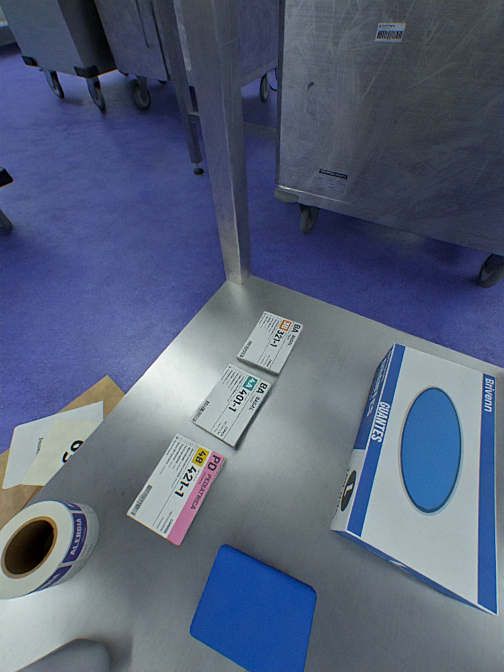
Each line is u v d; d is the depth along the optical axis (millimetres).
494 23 470
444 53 518
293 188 842
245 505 332
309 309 505
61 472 356
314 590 268
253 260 963
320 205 841
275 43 1631
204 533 317
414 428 306
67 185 1274
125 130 1627
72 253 1000
